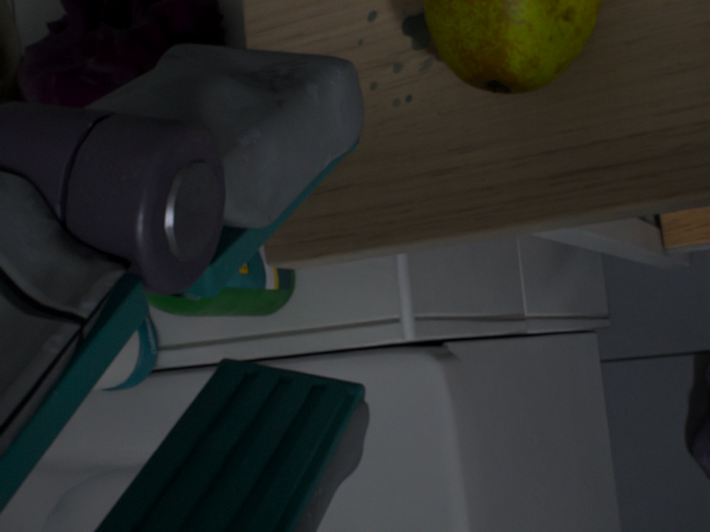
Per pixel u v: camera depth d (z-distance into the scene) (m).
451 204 0.348
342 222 0.369
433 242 0.356
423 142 0.355
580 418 0.951
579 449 0.932
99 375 0.071
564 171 0.330
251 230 0.095
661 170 0.315
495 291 0.770
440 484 0.623
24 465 0.064
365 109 0.367
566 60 0.301
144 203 0.073
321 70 0.112
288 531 0.119
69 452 0.777
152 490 0.125
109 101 0.090
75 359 0.068
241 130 0.095
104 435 0.756
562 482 0.865
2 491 0.062
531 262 0.872
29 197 0.074
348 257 0.377
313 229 0.375
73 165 0.076
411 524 0.631
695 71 0.311
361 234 0.365
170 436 0.135
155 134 0.075
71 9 0.652
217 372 0.148
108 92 0.649
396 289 0.616
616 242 0.732
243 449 0.132
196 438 0.134
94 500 1.050
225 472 0.128
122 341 0.074
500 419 0.739
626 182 0.320
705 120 0.309
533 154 0.335
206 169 0.080
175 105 0.093
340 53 0.373
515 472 0.753
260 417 0.138
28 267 0.071
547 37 0.291
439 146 0.352
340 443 0.135
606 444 1.033
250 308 0.615
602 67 0.325
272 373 0.146
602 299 1.110
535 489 0.793
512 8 0.285
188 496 0.124
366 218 0.364
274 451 0.132
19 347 0.066
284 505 0.122
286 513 0.122
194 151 0.078
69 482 0.984
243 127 0.096
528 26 0.288
